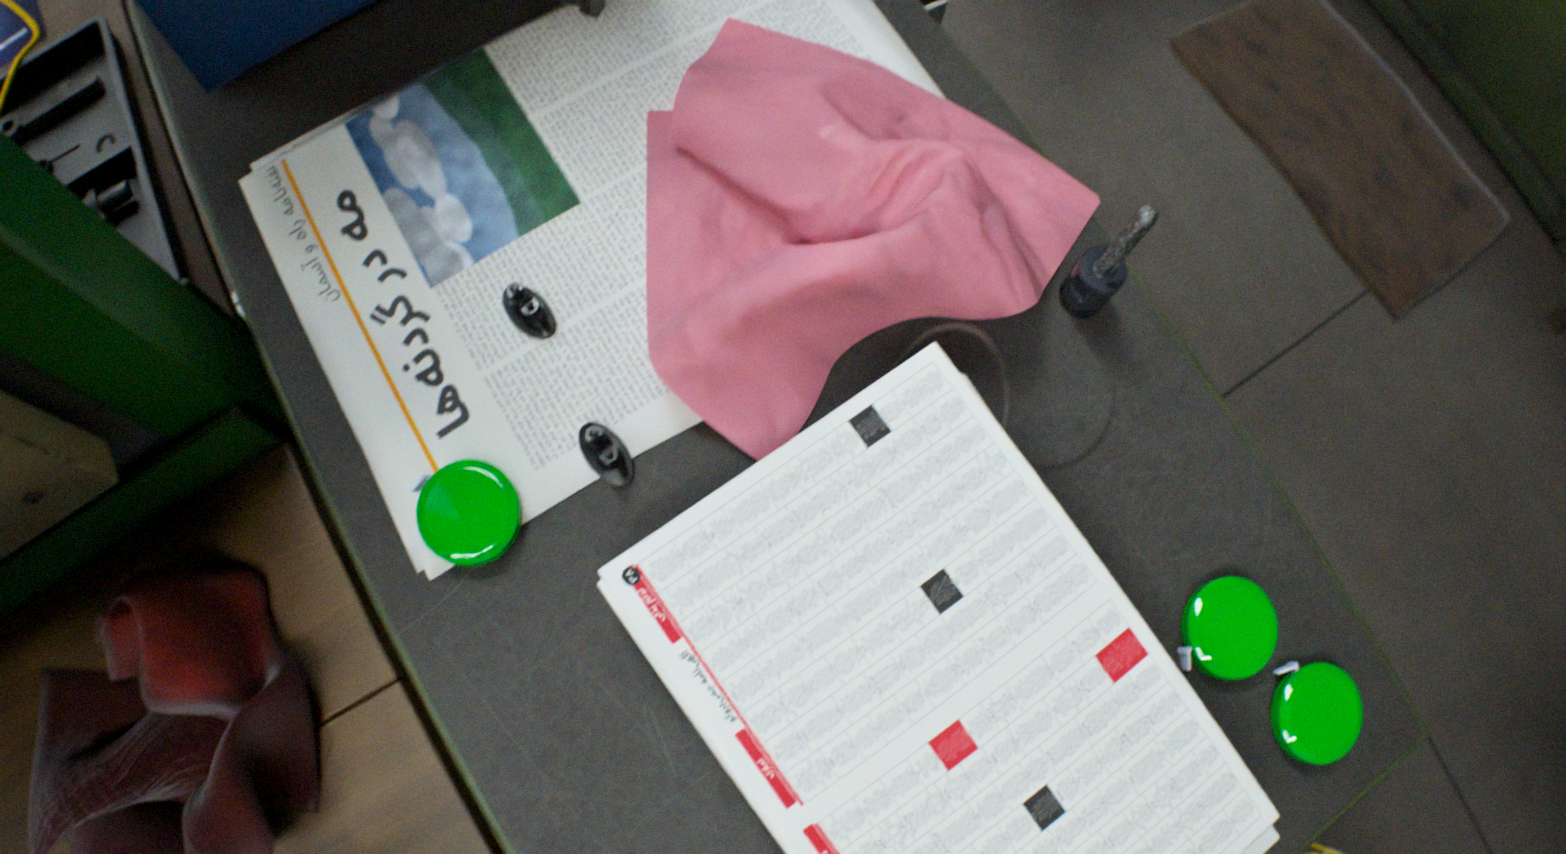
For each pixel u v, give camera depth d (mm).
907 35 534
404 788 487
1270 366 1501
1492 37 1523
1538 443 1477
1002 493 417
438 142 509
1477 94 1614
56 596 508
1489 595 1403
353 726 495
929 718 392
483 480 447
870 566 408
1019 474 420
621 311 484
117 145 584
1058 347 485
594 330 481
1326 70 1663
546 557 452
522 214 498
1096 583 407
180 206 576
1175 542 459
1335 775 429
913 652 399
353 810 483
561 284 487
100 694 492
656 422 469
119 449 463
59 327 354
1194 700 394
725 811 423
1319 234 1571
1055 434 473
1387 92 1652
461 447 464
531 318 474
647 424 469
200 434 475
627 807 423
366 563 449
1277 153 1598
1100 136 1607
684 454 467
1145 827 380
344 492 458
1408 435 1475
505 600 446
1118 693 395
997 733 390
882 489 417
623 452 462
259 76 522
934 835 379
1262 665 432
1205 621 436
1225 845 378
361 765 490
